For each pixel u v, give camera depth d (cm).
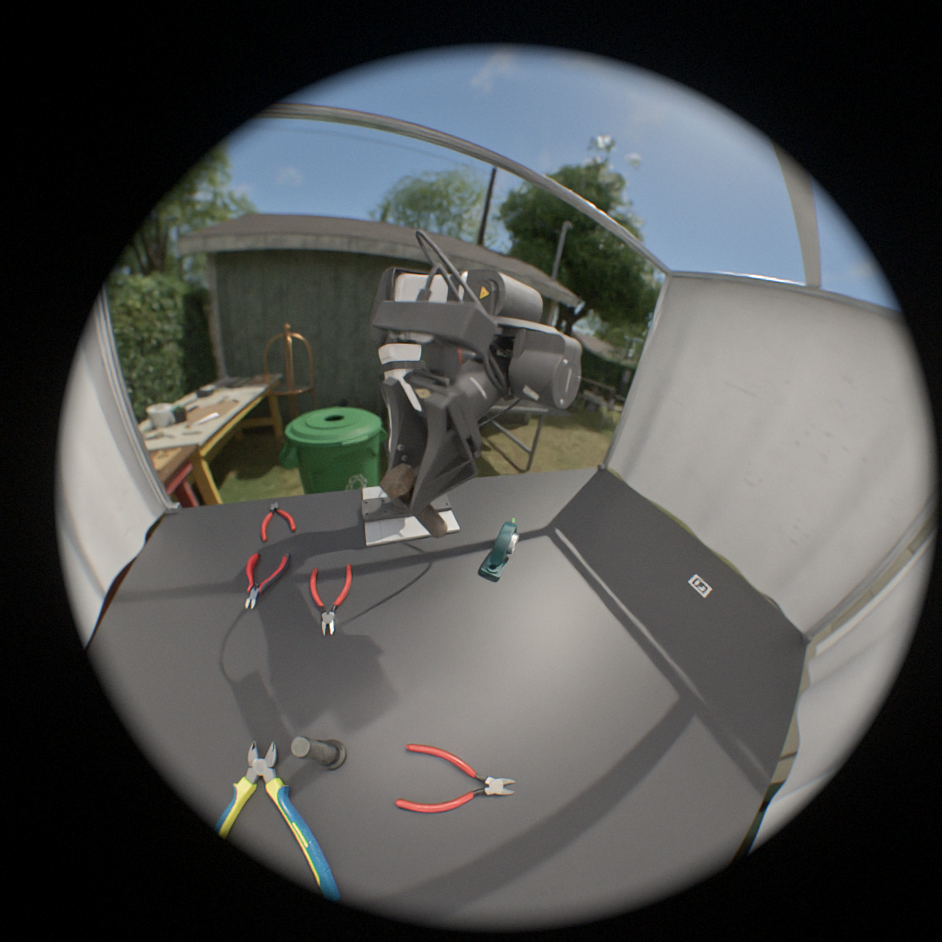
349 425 130.2
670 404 72.9
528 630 37.3
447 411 19.5
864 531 28.0
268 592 31.4
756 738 20.9
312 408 265.2
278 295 181.6
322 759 14.4
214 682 18.2
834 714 15.6
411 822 14.1
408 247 197.8
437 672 29.3
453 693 27.4
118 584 54.4
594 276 584.2
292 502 49.6
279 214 193.6
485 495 67.5
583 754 22.3
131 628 16.3
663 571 53.5
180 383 130.9
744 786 15.5
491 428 384.3
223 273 138.9
